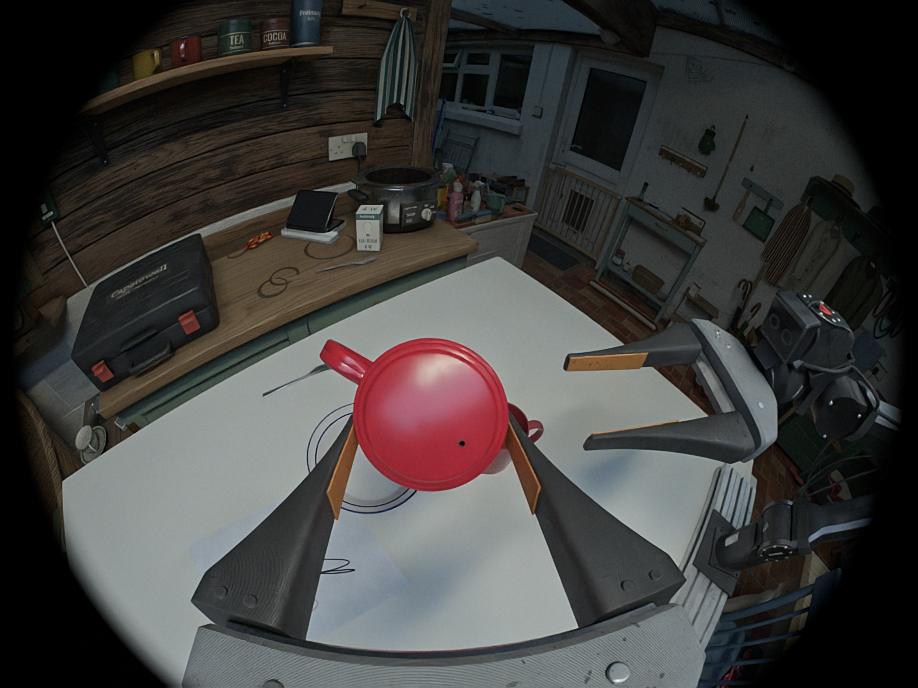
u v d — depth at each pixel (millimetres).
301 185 861
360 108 796
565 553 86
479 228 1643
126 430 553
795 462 1338
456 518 409
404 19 584
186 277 462
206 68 318
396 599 312
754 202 1356
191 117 477
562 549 89
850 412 119
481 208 1818
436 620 297
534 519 417
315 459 397
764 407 150
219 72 397
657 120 1635
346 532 367
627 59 1547
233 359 579
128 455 329
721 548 311
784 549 195
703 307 1904
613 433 166
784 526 216
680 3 765
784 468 1373
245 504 356
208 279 551
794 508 223
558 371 636
